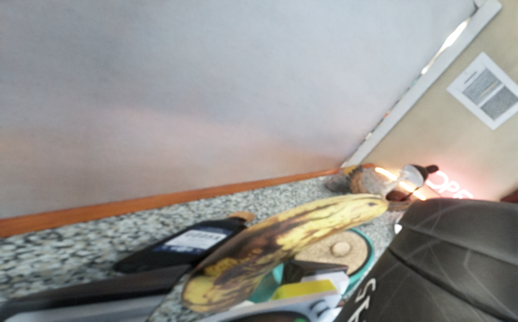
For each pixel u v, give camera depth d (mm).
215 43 350
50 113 326
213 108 436
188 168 529
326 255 231
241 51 377
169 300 202
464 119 707
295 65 443
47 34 265
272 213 357
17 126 320
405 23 483
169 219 255
